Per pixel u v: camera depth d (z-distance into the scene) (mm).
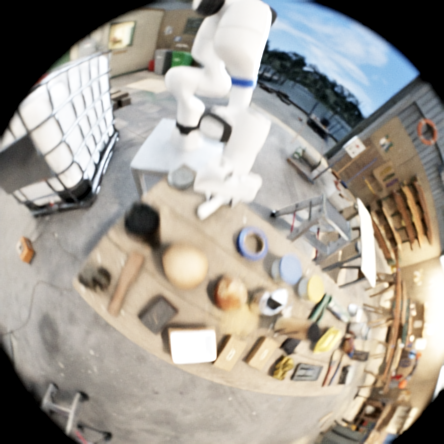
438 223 1573
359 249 1274
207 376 325
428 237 1892
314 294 486
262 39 98
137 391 659
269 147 2225
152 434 458
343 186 3182
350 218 1743
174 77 264
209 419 748
